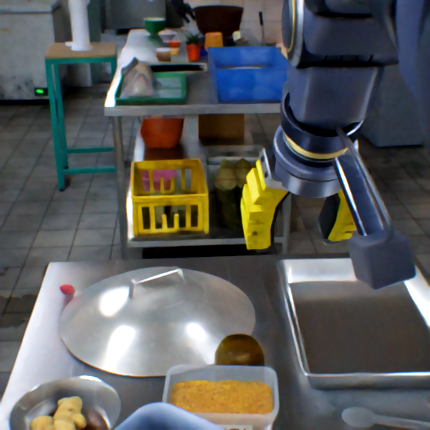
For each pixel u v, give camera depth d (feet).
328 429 3.176
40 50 18.557
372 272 1.041
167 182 11.186
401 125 15.217
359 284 4.423
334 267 4.455
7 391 3.443
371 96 1.097
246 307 4.090
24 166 14.399
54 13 18.543
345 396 3.394
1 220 11.826
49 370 3.601
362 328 3.950
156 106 8.680
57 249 10.778
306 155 1.231
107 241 11.036
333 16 0.889
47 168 14.277
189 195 9.446
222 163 10.608
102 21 30.817
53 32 18.386
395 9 0.545
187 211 9.576
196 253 10.626
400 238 1.041
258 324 3.999
